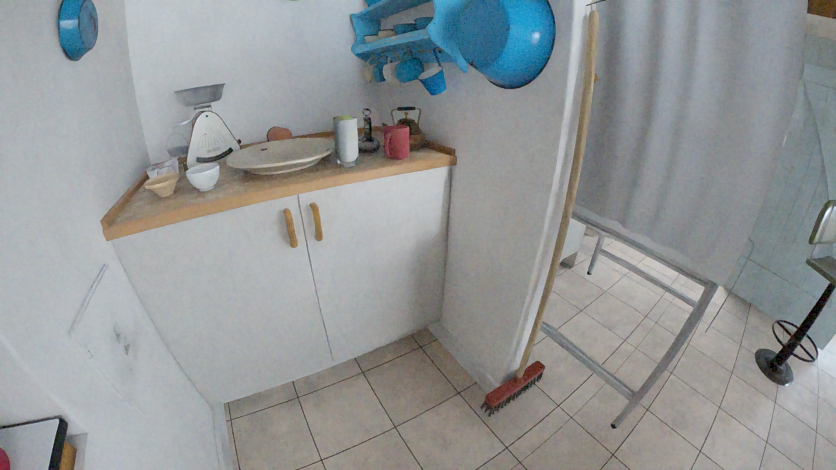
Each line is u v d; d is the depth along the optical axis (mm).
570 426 977
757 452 636
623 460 809
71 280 374
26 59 255
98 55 537
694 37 474
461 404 1112
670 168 632
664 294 1630
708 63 473
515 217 843
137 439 405
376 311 1129
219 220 705
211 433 808
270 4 973
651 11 545
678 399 980
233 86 1045
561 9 535
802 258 1060
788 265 1152
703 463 697
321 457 898
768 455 601
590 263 1835
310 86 1210
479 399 1129
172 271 679
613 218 824
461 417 1059
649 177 683
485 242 986
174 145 1009
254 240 778
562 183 726
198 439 689
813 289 989
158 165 825
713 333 1274
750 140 435
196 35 883
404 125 1033
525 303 886
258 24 987
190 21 847
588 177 868
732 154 480
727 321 1332
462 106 914
